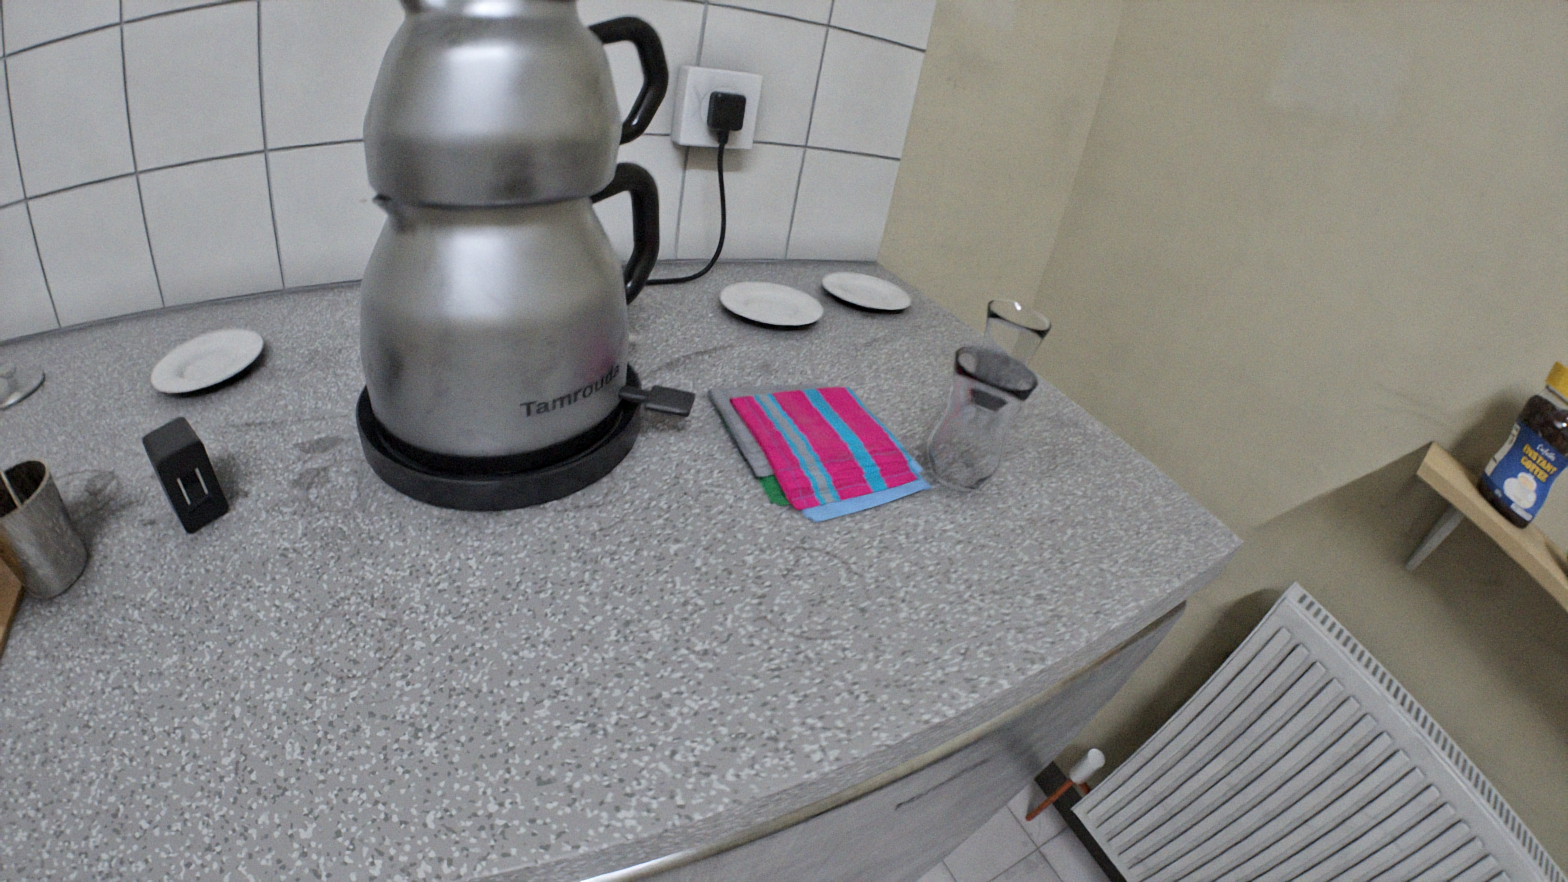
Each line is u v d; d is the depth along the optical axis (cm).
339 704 21.6
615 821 20.7
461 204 25.7
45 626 17.7
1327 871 49.3
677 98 59.0
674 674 27.0
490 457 32.4
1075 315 97.8
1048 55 75.8
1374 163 48.9
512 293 29.0
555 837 19.6
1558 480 32.8
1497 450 40.0
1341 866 48.0
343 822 17.5
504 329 29.2
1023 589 35.2
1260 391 69.6
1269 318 66.9
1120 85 80.1
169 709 18.1
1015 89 77.3
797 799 24.9
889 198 79.1
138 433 31.0
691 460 40.6
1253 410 70.9
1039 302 104.5
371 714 21.7
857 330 63.4
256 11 35.6
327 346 44.7
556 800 20.9
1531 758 31.9
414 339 28.3
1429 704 46.5
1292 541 66.6
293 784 18.0
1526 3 24.2
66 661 17.1
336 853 16.5
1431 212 43.7
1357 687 50.4
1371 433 55.4
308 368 41.6
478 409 30.5
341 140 46.8
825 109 67.7
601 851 19.9
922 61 68.6
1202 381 78.0
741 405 44.0
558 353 31.6
